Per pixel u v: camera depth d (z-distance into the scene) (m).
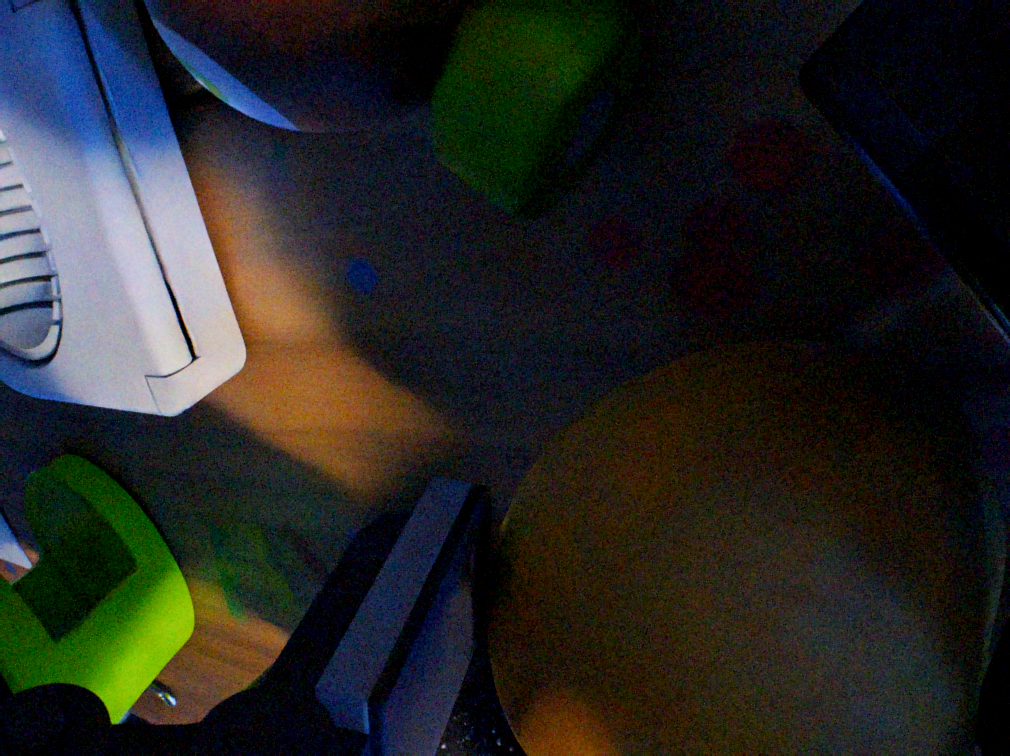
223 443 0.225
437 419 0.178
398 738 0.079
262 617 0.259
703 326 0.137
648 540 0.084
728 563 0.078
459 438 0.177
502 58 0.101
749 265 0.128
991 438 0.120
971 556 0.078
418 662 0.083
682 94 0.122
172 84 0.174
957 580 0.076
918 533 0.076
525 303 0.153
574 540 0.090
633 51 0.111
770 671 0.076
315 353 0.188
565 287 0.147
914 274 0.116
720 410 0.087
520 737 0.103
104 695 0.245
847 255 0.120
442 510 0.098
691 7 0.115
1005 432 0.118
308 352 0.190
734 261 0.129
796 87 0.113
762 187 0.121
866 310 0.122
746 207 0.124
